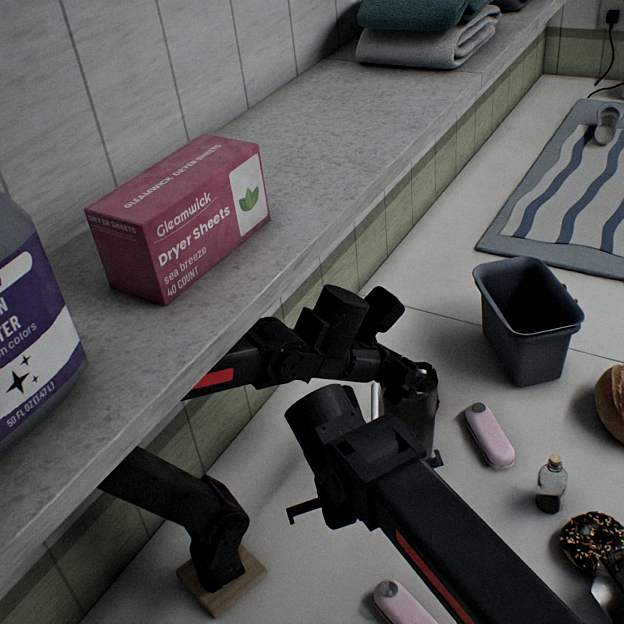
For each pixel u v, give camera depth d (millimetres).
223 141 730
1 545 470
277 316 1243
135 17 807
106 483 771
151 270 641
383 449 577
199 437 1122
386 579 979
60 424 554
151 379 585
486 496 1071
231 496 944
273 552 1029
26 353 517
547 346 1182
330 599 964
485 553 489
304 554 1022
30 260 505
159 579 1012
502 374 1272
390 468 555
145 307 666
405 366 940
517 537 1011
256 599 974
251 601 972
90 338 636
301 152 897
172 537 1066
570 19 2234
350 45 1207
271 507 1092
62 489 503
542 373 1228
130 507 1013
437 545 499
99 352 619
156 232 627
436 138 1689
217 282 687
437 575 494
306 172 852
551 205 1682
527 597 459
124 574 1024
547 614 448
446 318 1410
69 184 782
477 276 1284
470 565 483
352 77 1087
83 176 797
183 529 1075
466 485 1090
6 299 491
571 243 1551
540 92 2248
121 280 678
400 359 1055
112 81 800
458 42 1065
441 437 1170
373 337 933
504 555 486
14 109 702
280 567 1009
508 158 1918
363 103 1003
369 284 1525
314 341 863
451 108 977
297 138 931
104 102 797
